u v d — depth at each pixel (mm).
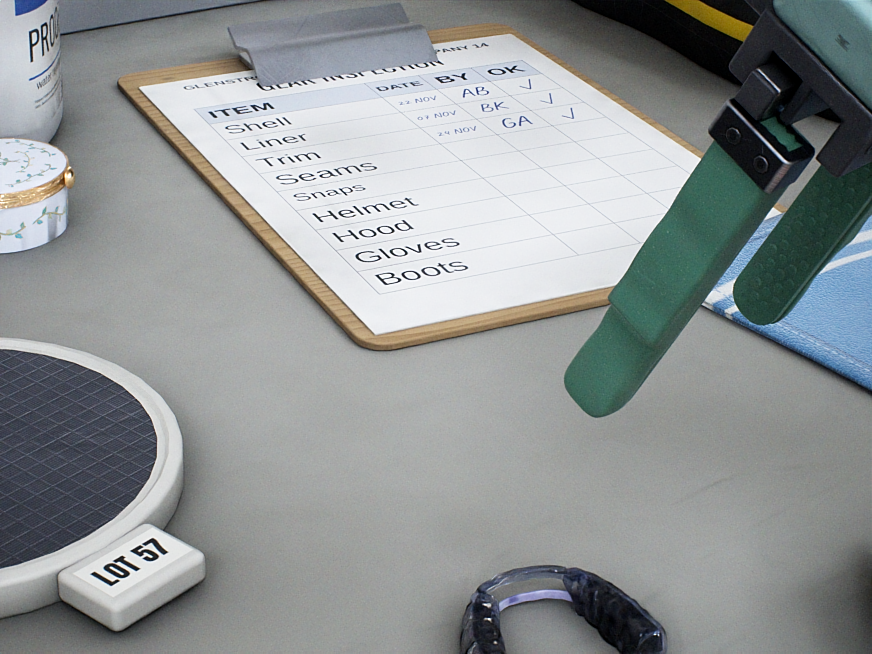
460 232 821
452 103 954
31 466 632
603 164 892
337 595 596
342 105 948
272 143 903
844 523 638
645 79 1006
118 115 942
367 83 976
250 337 743
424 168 881
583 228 829
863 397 714
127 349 732
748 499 650
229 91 961
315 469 660
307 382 714
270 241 811
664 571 612
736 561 617
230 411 693
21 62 867
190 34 1050
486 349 740
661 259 471
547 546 623
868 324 761
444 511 640
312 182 864
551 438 683
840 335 750
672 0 1037
